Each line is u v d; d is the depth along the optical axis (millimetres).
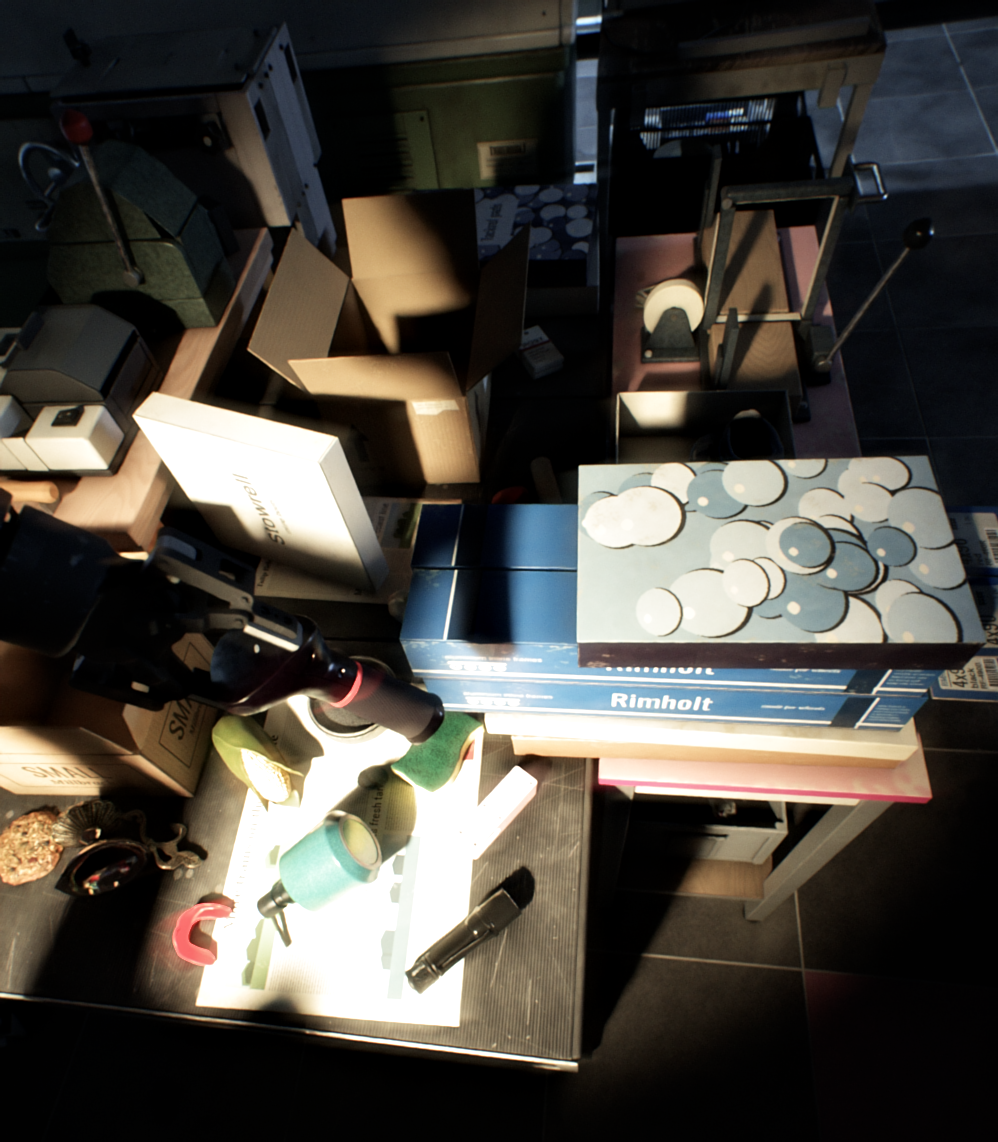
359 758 889
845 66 1643
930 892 1456
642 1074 1356
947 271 2411
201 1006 764
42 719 961
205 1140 1387
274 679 455
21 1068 1493
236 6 1652
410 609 703
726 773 824
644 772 837
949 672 683
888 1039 1338
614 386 1173
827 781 806
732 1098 1320
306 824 853
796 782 809
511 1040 713
